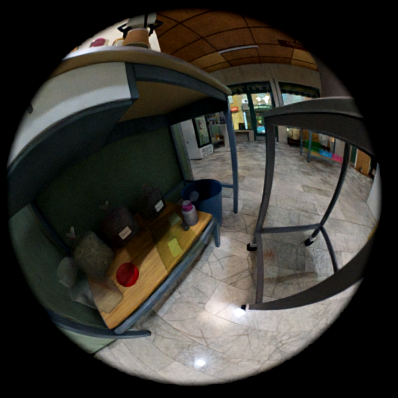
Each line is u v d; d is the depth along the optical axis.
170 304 0.375
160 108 0.489
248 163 1.680
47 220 0.190
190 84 0.210
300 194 0.771
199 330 0.236
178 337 0.204
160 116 0.632
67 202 0.307
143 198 0.511
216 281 0.454
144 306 0.215
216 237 0.571
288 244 0.475
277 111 0.129
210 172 1.652
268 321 0.177
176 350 0.130
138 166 0.646
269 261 0.448
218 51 1.117
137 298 0.228
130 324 0.147
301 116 0.069
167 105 0.471
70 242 0.309
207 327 0.246
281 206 0.747
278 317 0.169
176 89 0.290
